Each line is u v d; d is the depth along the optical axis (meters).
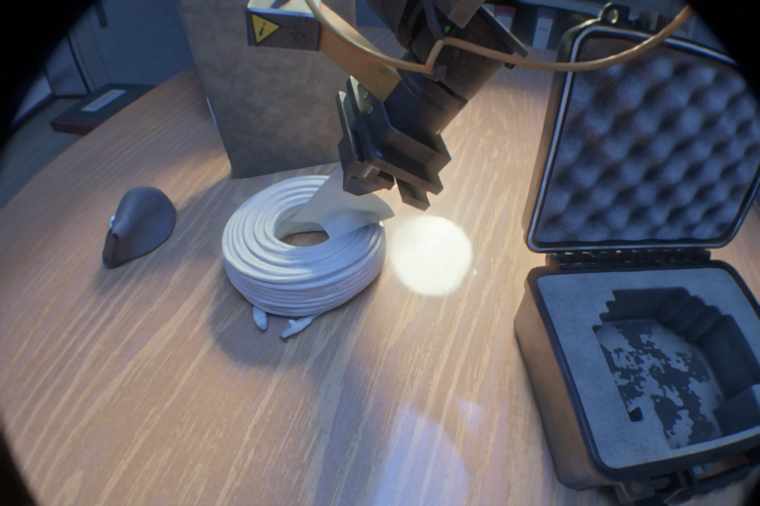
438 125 0.253
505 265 0.398
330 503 0.255
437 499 0.257
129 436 0.280
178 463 0.269
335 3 0.363
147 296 0.371
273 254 0.335
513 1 1.398
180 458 0.272
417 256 0.407
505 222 0.442
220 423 0.290
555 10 1.235
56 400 0.296
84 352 0.328
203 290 0.376
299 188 0.395
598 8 1.157
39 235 0.436
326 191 0.318
